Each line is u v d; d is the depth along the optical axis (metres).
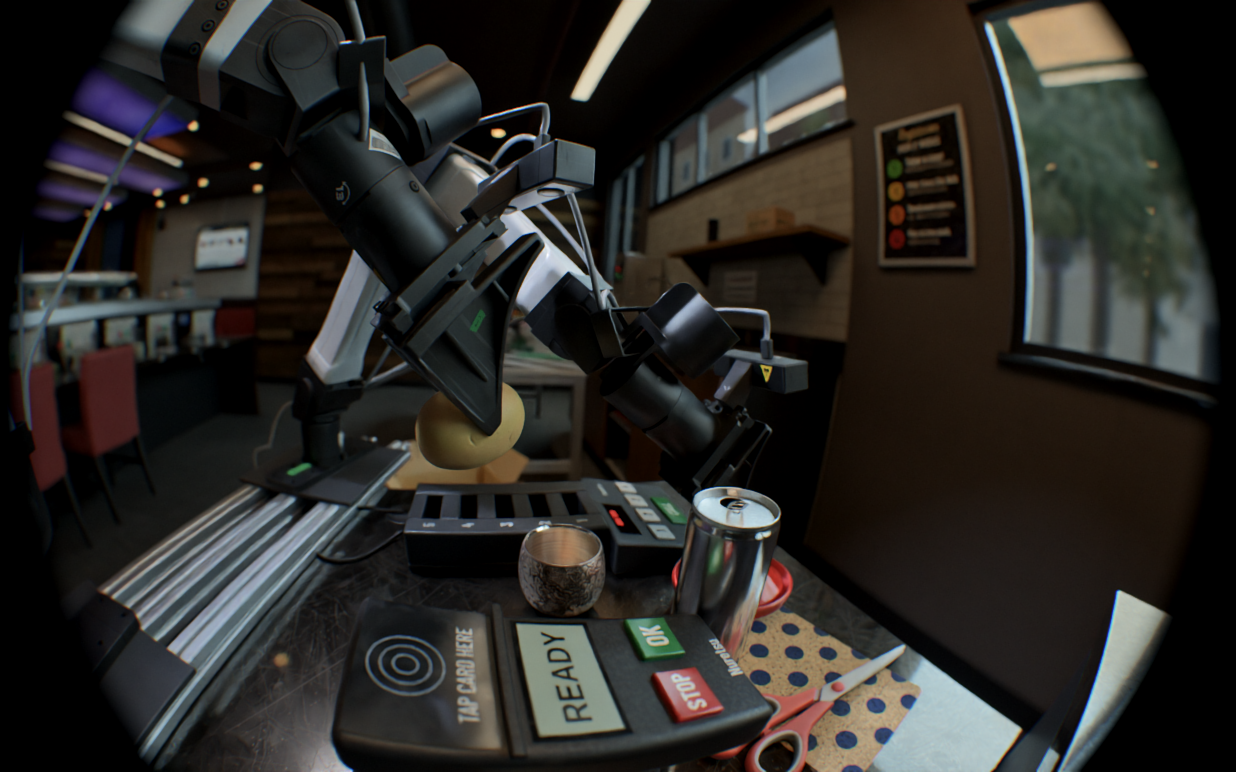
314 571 0.305
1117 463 0.417
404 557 0.371
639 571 0.405
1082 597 0.422
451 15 1.849
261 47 0.101
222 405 2.546
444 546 0.353
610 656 0.162
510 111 0.250
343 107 0.157
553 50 2.398
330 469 0.448
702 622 0.202
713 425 0.362
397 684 0.108
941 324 1.029
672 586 0.380
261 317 3.677
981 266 0.865
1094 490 0.477
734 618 0.212
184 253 4.510
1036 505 0.654
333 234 3.850
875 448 1.287
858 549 1.300
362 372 4.238
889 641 0.265
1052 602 0.514
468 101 0.212
